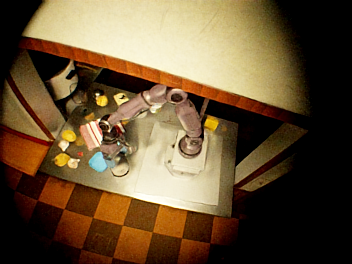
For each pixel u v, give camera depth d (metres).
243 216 2.145
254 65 0.432
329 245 2.229
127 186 0.978
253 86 0.485
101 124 0.644
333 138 0.616
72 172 0.929
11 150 0.979
